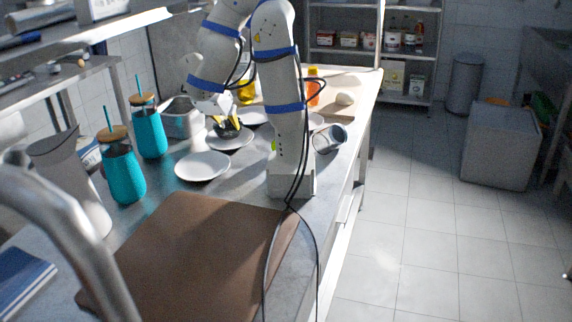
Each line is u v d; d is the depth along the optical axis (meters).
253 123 1.330
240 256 0.761
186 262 0.749
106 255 0.202
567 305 1.510
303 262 0.758
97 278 0.199
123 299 0.220
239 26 0.800
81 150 2.431
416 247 1.945
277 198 0.954
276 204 0.932
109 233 0.851
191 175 1.050
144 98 1.063
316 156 1.128
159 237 0.817
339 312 1.618
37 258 0.739
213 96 0.940
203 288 0.688
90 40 0.666
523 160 2.181
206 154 1.140
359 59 3.764
